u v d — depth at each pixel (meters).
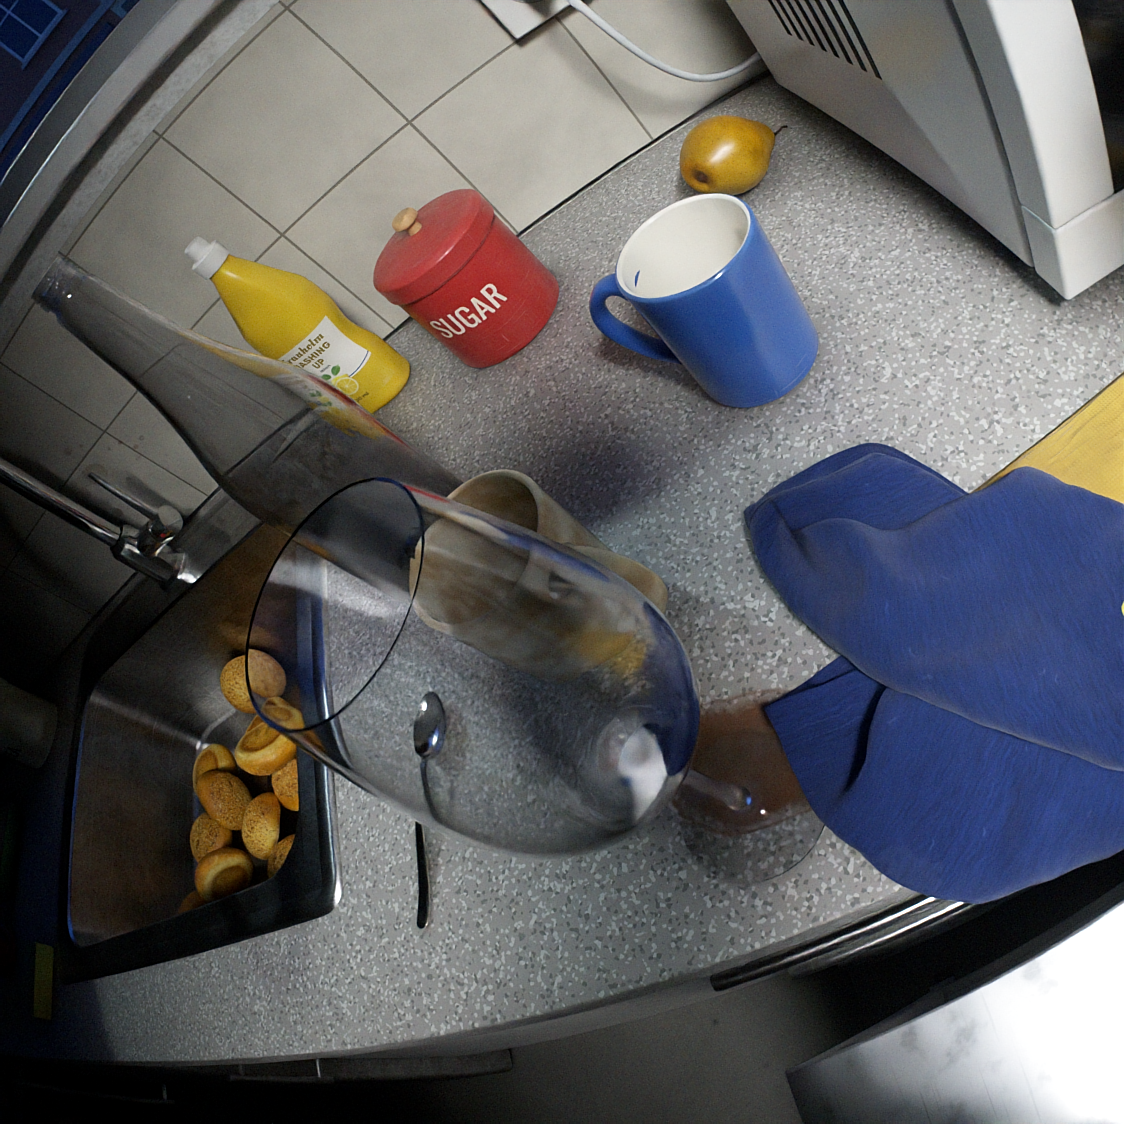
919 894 0.335
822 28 0.343
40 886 0.717
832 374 0.385
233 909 0.474
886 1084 0.321
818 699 0.307
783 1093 0.921
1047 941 0.663
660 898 0.312
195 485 0.798
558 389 0.516
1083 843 0.215
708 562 0.381
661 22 0.517
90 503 0.777
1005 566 0.269
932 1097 0.301
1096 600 0.232
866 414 0.362
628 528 0.423
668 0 0.501
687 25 0.521
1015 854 0.228
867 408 0.363
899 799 0.264
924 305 0.366
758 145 0.456
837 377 0.382
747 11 0.435
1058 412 0.295
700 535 0.391
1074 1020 0.276
